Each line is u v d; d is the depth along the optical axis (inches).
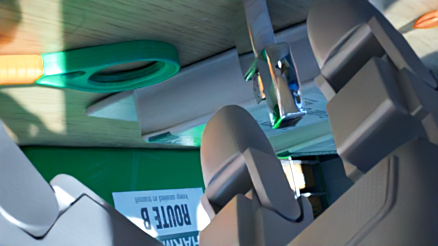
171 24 14.33
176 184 28.88
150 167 27.79
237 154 8.37
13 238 3.37
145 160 27.67
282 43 12.64
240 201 7.55
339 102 6.73
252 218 7.46
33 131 21.07
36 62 13.99
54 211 3.70
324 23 7.81
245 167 8.29
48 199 3.74
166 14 13.68
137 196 26.49
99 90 16.43
